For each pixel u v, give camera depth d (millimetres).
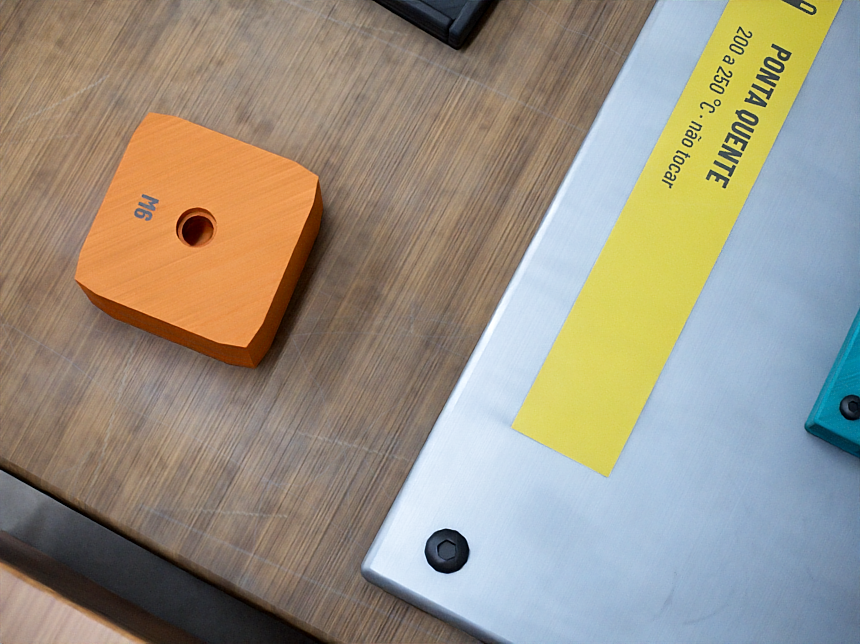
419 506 371
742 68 392
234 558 379
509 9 407
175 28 404
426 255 394
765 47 393
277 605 377
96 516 381
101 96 400
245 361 382
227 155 375
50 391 386
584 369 377
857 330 369
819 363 379
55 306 390
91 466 383
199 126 376
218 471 383
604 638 366
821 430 368
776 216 385
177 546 380
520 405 375
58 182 396
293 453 384
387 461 384
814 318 381
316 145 399
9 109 399
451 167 398
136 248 370
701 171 387
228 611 1266
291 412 386
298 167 375
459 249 395
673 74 392
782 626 367
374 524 382
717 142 388
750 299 381
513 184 398
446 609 366
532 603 367
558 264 382
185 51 403
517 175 398
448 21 395
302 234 375
